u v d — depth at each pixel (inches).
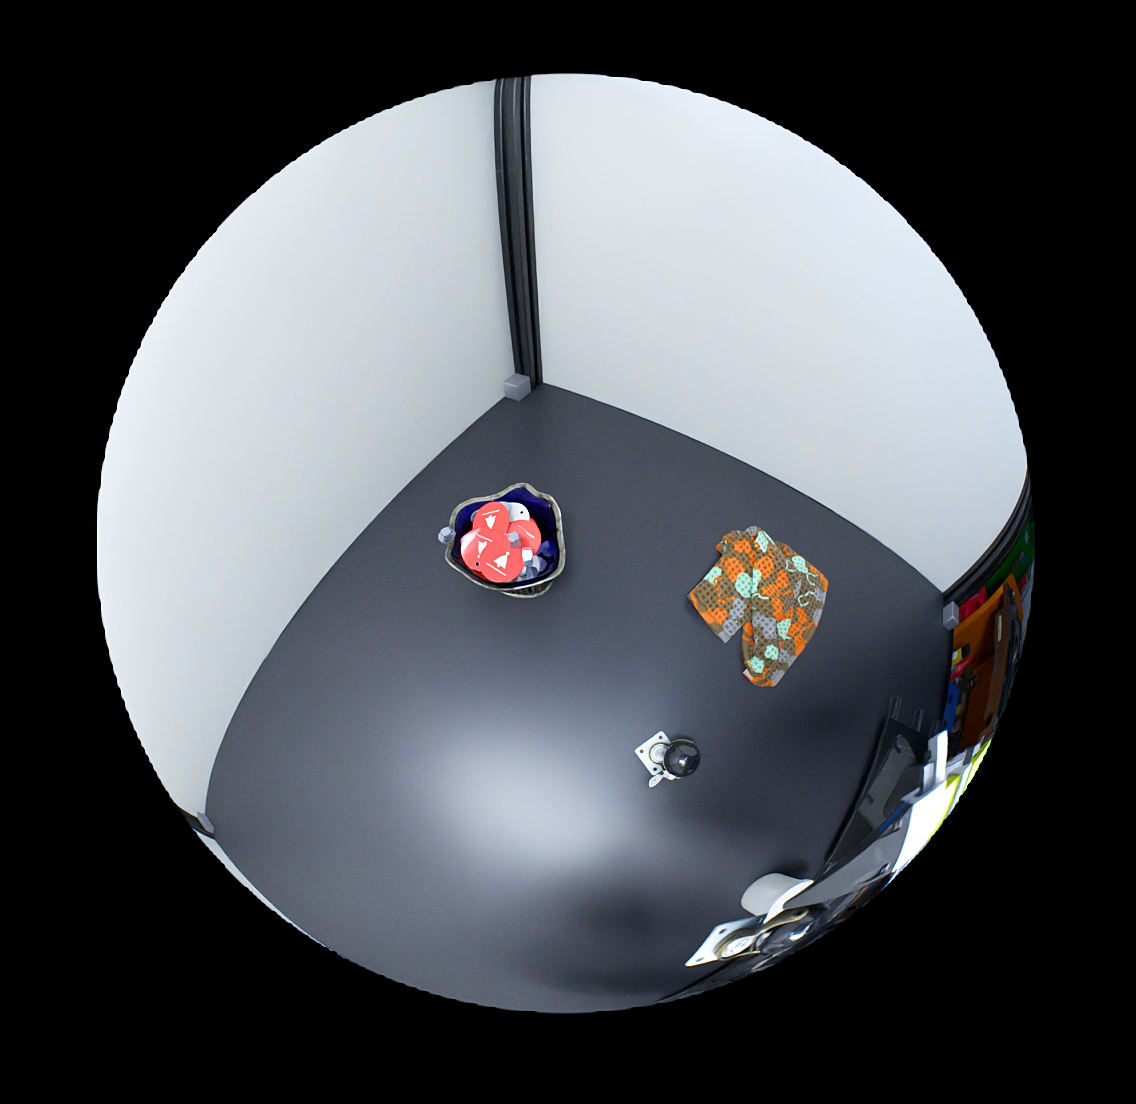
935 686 12.80
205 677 10.70
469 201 12.55
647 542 19.17
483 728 14.26
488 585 14.77
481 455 22.75
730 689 14.91
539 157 11.19
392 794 12.29
